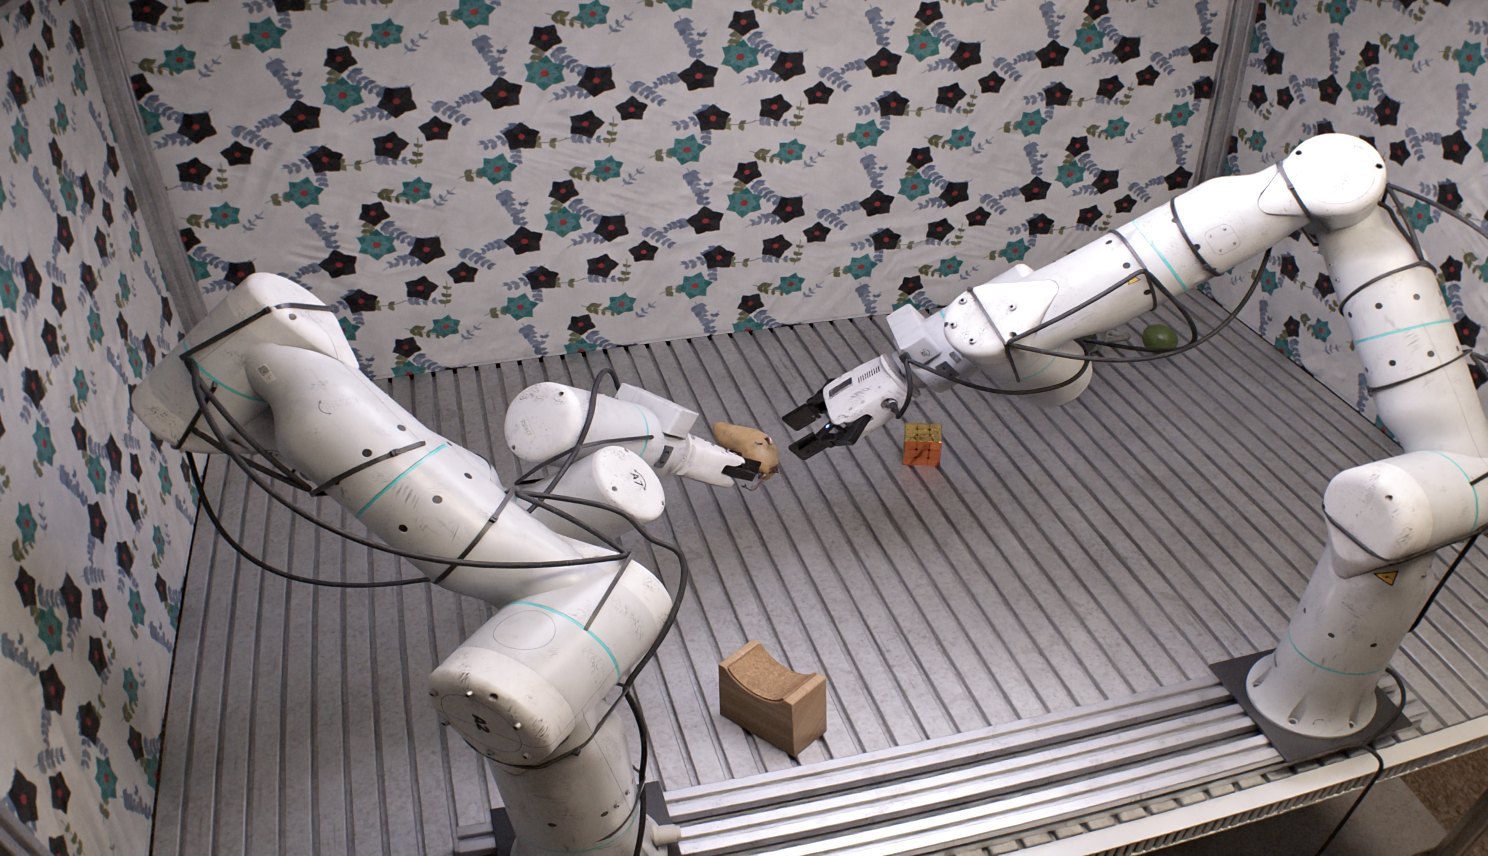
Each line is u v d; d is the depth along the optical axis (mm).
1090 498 1760
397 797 1273
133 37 1555
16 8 1145
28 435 1142
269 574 1608
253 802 1257
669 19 1768
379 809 1261
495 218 1925
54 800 993
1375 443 1892
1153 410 1973
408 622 1528
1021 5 1898
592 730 934
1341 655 1208
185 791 1275
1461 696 1381
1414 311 1109
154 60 1587
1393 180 1757
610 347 2163
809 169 2017
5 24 1199
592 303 2089
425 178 1842
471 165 1849
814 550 1660
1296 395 2022
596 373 2085
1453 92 1582
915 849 1176
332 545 1667
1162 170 2208
